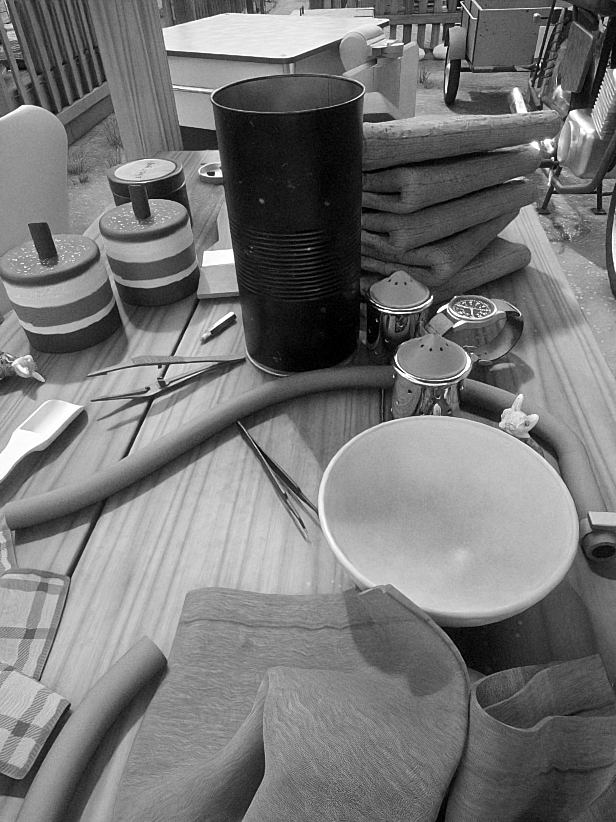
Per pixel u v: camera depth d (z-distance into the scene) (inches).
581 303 78.06
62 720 10.99
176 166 26.13
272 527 14.20
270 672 10.10
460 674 8.46
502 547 12.60
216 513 14.60
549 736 8.68
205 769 9.27
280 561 13.45
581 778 8.86
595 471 15.13
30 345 20.68
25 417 17.70
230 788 9.23
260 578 13.13
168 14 202.60
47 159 43.56
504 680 9.01
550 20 104.51
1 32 111.48
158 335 20.82
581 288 80.99
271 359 18.30
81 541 14.15
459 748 7.99
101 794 10.04
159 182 24.93
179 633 11.99
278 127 13.52
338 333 17.86
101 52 34.23
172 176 25.25
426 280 19.91
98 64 153.51
